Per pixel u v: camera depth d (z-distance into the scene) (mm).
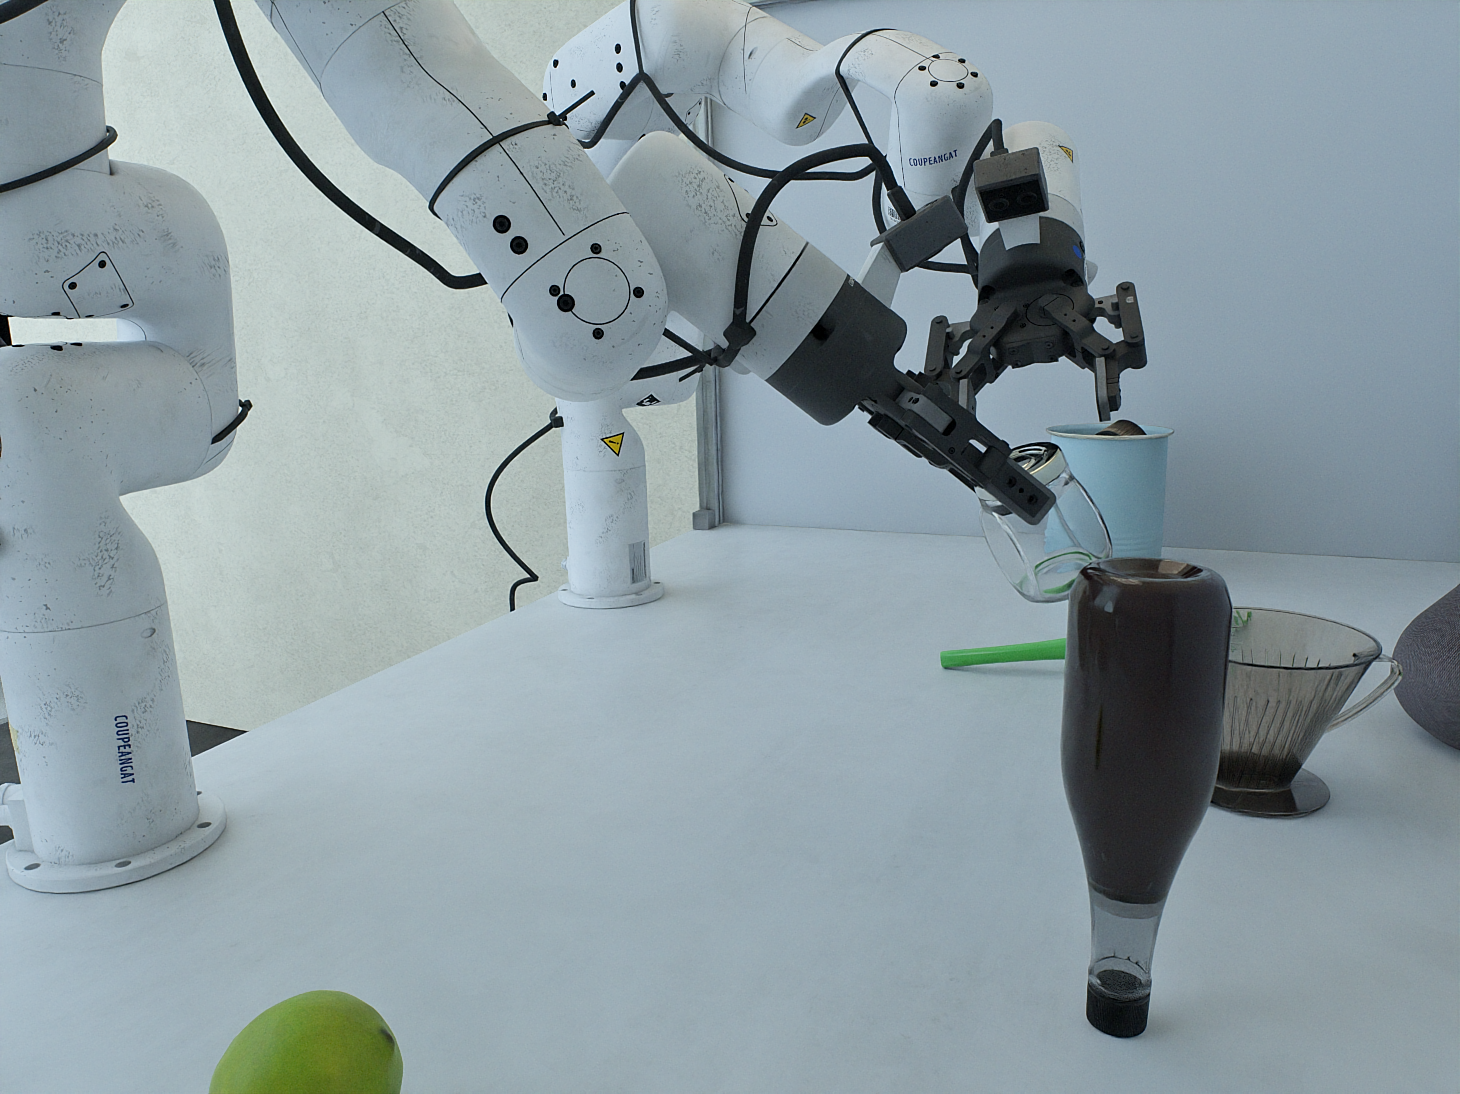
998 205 678
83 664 581
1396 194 1206
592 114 928
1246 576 1225
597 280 470
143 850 615
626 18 865
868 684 902
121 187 577
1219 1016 460
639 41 858
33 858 609
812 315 542
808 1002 481
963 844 622
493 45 2421
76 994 496
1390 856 588
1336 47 1199
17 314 559
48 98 529
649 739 795
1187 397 1344
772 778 721
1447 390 1226
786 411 1566
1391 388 1250
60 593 570
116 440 582
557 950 527
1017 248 701
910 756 750
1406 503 1268
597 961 517
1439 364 1224
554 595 1232
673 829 652
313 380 2848
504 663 986
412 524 2812
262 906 573
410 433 2751
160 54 2833
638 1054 449
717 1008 478
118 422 582
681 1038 459
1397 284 1225
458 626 2821
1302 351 1280
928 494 1506
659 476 2481
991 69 1355
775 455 1588
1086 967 499
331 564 2961
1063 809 662
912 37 771
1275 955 502
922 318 1458
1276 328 1286
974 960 508
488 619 2775
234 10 2701
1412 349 1232
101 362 588
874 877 588
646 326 483
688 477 2451
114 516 583
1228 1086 417
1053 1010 469
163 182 614
